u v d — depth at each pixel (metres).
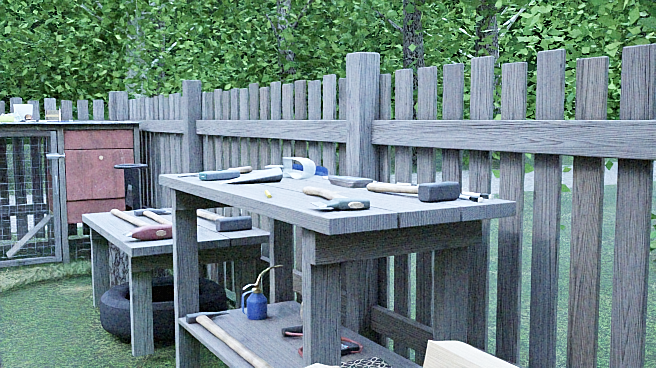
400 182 2.258
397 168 2.269
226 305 3.300
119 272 3.899
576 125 1.569
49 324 3.377
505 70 1.810
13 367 2.793
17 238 5.310
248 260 3.054
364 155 2.323
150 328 2.850
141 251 2.660
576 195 1.627
